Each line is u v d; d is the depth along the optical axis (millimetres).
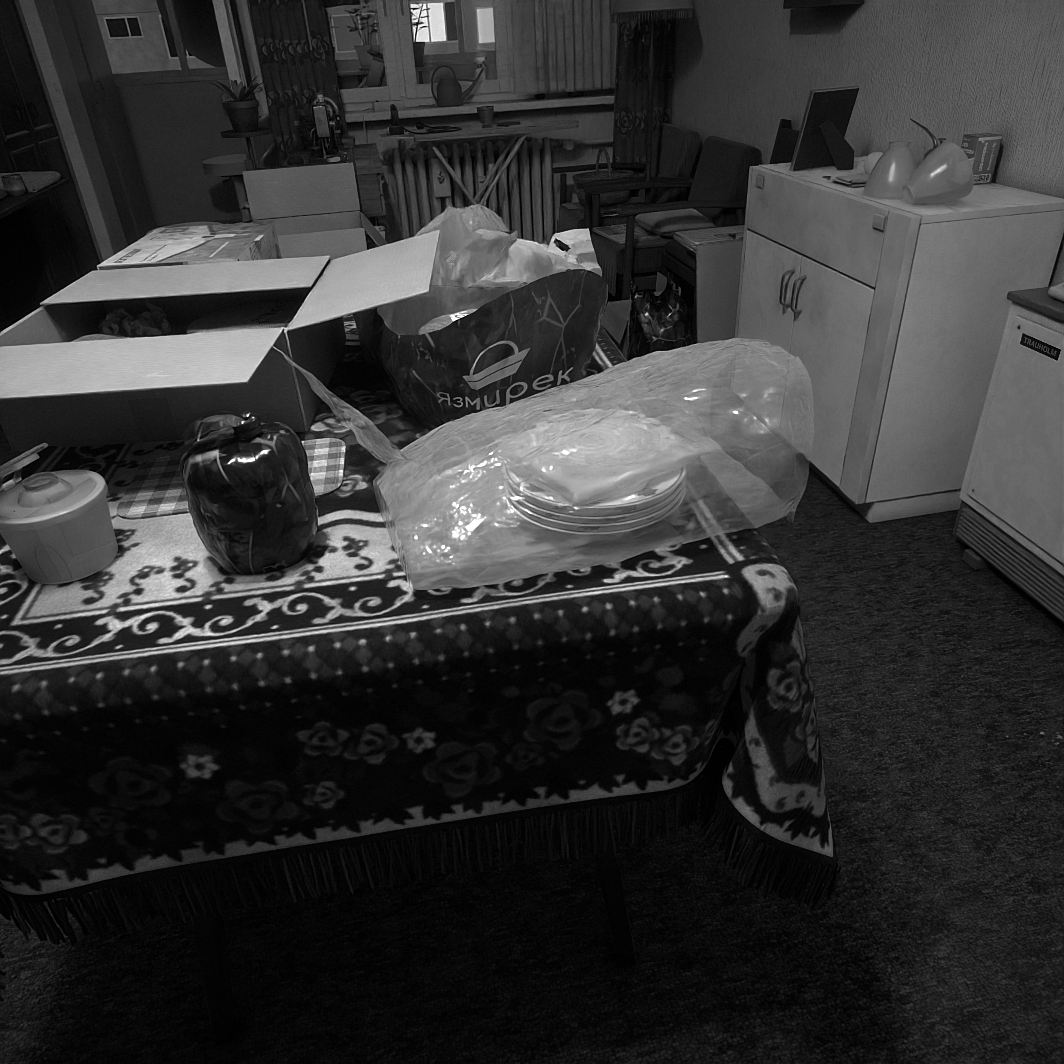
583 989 1161
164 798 708
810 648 1760
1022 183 1955
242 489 717
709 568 739
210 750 686
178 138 5492
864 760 1490
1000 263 1844
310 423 1066
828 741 1533
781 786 771
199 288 1148
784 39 2923
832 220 2043
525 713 723
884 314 1886
